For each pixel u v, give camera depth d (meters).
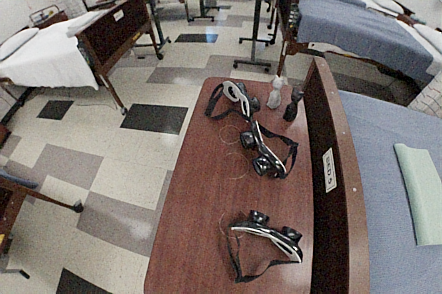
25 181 0.690
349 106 0.629
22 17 1.448
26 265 0.808
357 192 0.332
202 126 0.529
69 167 1.250
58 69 1.091
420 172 0.446
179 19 2.701
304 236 0.362
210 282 0.320
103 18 0.977
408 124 0.581
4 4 1.168
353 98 0.650
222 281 0.321
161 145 1.344
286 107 0.532
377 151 0.516
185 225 0.385
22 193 0.620
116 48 1.206
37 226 0.972
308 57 1.978
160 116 1.497
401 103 1.591
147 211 1.082
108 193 1.141
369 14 1.271
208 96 0.595
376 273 0.324
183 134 1.391
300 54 2.009
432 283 0.275
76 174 1.217
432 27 1.304
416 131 0.561
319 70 0.556
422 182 0.426
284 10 1.289
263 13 2.798
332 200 0.397
